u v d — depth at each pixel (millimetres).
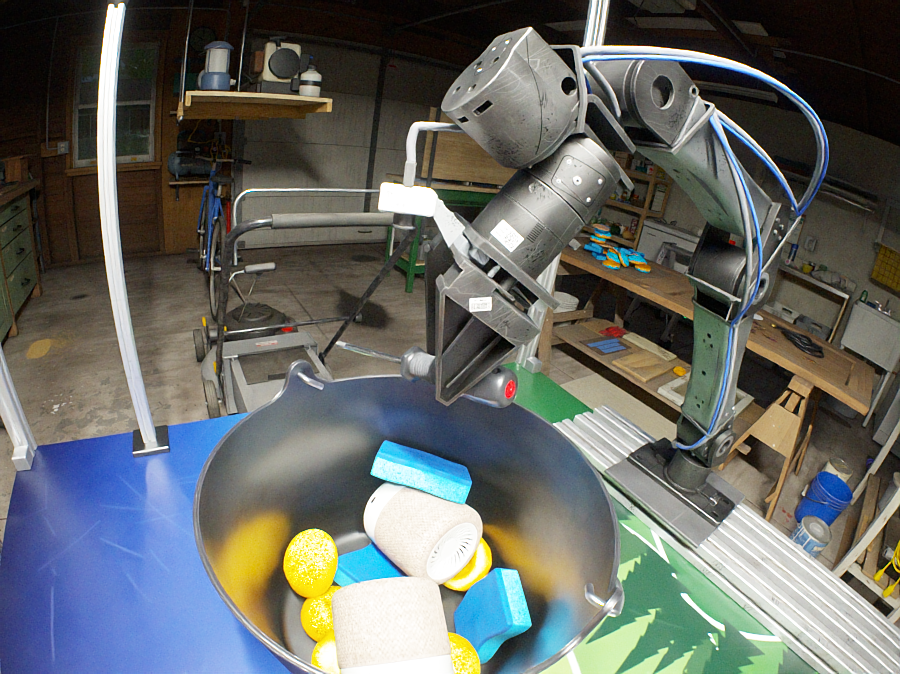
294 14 3181
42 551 365
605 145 284
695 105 257
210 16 2811
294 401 416
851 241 2661
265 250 4045
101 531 427
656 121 255
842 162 2566
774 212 335
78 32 2225
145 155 3130
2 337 1731
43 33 2059
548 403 873
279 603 400
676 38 2601
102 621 323
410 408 479
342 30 3484
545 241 273
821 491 1394
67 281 2794
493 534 470
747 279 334
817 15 1611
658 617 435
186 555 437
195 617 369
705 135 272
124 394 1748
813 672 311
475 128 236
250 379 1463
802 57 2157
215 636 356
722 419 498
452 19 4047
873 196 2288
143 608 357
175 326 2415
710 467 537
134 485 510
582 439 715
